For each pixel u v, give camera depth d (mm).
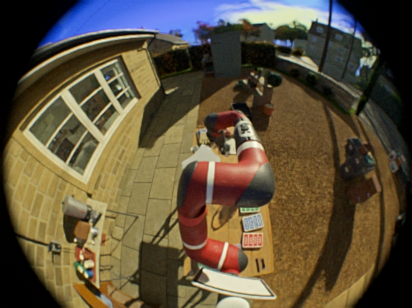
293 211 1330
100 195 1384
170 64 5686
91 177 1259
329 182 1394
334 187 1315
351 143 1414
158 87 3466
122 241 1360
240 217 791
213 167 241
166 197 1754
